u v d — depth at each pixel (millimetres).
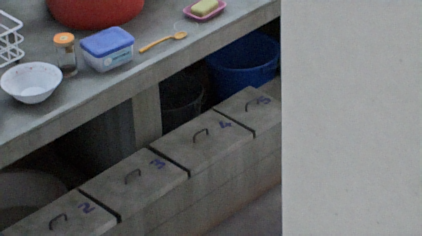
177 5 3548
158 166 3683
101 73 3239
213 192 3795
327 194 898
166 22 3463
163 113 4039
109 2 3351
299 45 843
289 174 924
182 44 3327
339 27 802
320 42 824
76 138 4086
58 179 3926
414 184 817
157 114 3809
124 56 3255
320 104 855
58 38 3177
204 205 3788
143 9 3535
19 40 3409
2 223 3937
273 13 3560
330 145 868
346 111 837
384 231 866
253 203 3979
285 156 917
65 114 3077
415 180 815
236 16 3449
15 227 3459
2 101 3141
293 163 913
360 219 881
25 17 3523
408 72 771
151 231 3637
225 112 3921
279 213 3929
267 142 3906
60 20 3452
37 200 3993
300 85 862
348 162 861
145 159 3717
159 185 3601
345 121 843
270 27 4571
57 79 3124
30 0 3612
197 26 3436
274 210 3943
